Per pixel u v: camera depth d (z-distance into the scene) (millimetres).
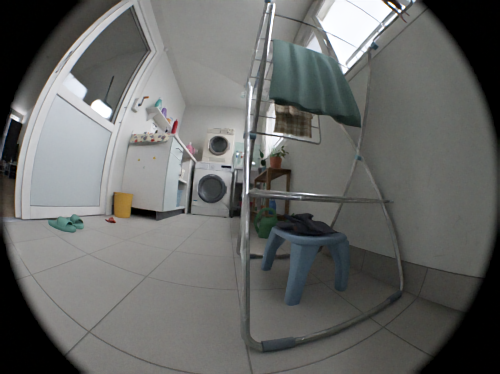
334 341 163
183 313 251
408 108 290
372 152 506
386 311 193
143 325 168
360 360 89
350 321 196
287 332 218
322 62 470
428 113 210
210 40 1379
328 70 458
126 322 153
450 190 159
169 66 1736
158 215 1364
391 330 123
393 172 396
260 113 3234
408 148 321
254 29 1211
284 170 1400
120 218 1066
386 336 115
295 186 1326
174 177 1613
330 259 671
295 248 382
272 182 2087
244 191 347
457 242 107
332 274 496
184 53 1558
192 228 1272
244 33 1283
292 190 1385
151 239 750
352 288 362
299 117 760
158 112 1642
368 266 439
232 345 179
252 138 478
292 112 725
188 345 158
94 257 329
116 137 1106
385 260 365
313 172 1030
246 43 1455
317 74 456
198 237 999
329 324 222
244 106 3096
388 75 335
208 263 587
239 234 638
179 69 1888
